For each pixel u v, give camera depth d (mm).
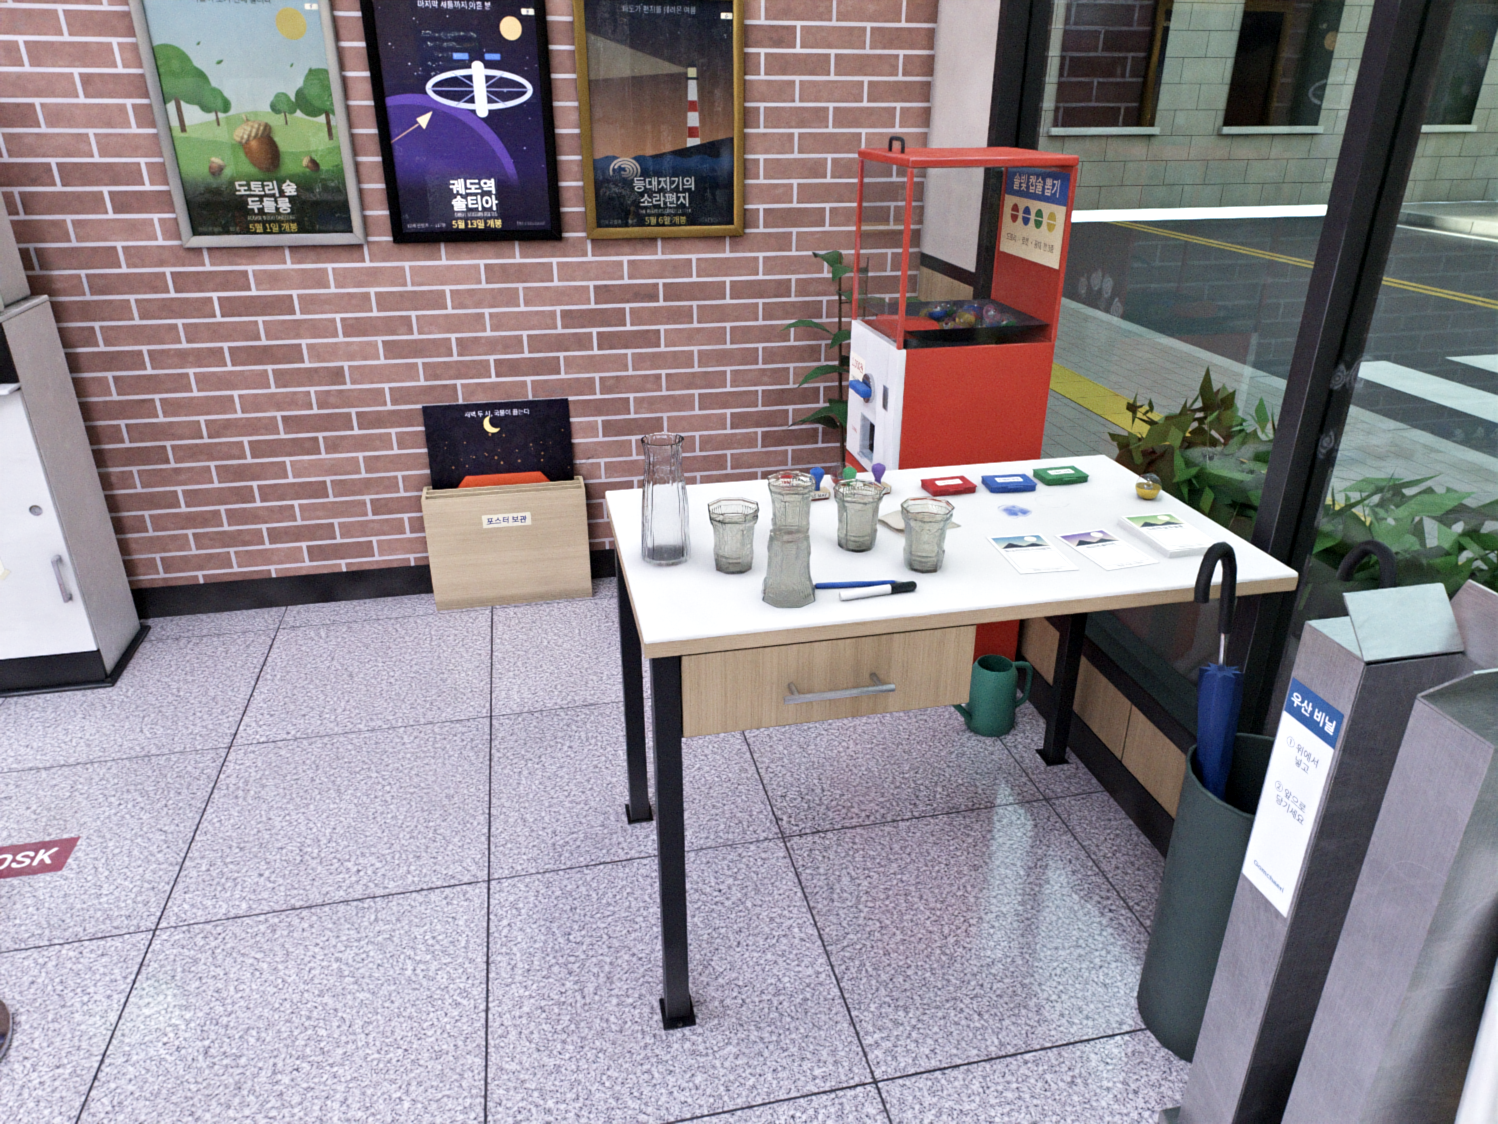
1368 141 1511
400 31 2613
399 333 2915
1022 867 2124
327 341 2882
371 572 3183
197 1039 1734
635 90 2787
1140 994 1794
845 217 3057
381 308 2878
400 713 2631
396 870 2106
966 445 2422
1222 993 1440
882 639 1535
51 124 2540
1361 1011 1188
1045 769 2430
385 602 3195
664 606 1537
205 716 2615
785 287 3104
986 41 2612
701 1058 1703
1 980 1847
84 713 2625
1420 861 1087
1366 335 1648
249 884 2068
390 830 2219
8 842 2180
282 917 1987
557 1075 1673
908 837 2206
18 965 1878
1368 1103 1197
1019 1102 1633
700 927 1967
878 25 2861
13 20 2442
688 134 2862
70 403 2683
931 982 1850
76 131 2557
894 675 1567
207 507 2996
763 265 3062
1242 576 1643
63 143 2561
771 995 1821
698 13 2745
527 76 2717
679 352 3114
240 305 2797
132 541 2989
